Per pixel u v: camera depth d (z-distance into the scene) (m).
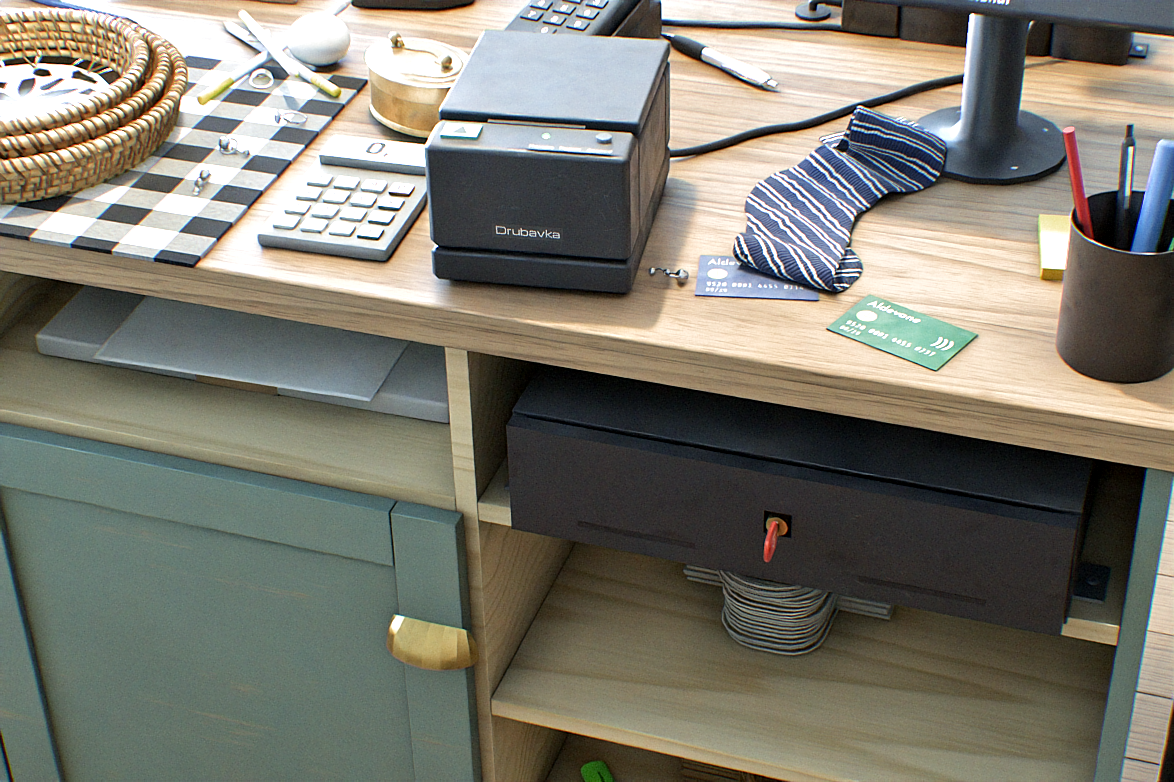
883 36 1.760
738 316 1.401
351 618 1.664
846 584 1.453
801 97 1.671
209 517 1.644
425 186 1.539
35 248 1.518
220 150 1.607
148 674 1.790
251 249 1.493
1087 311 1.307
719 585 1.786
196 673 1.767
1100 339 1.310
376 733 1.732
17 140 1.522
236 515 1.633
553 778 1.887
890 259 1.458
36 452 1.670
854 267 1.444
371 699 1.711
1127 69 1.698
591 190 1.375
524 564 1.711
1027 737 1.628
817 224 1.493
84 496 1.680
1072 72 1.696
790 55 1.737
